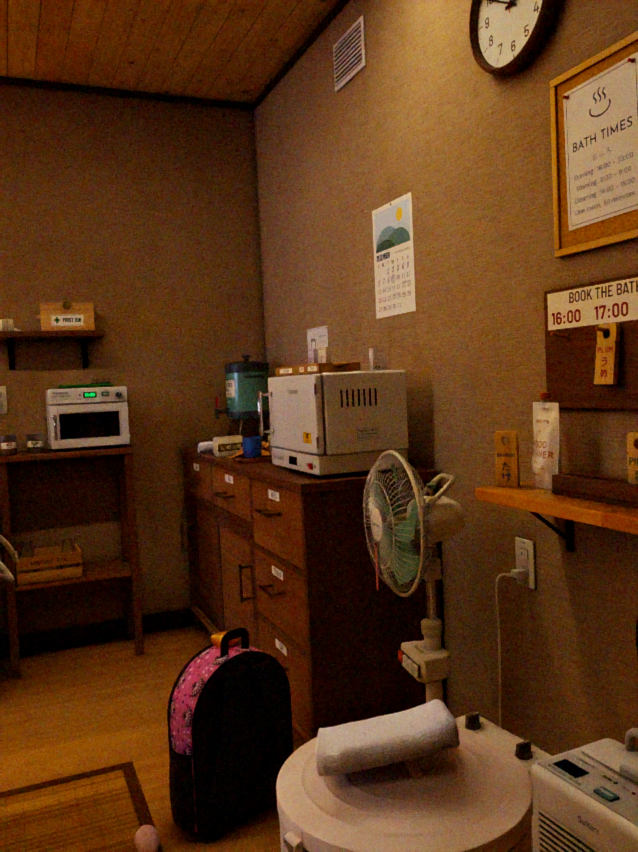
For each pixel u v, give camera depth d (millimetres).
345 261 2705
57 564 3013
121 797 2035
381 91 2383
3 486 2893
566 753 1245
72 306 3069
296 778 973
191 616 3476
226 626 2918
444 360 2140
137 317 3346
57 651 3213
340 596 2088
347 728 1010
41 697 2731
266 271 3504
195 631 3395
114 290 3304
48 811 1982
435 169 2122
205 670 1853
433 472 2181
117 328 3314
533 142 1734
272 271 3428
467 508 2078
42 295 3188
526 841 887
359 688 2121
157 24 2713
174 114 3384
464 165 1991
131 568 3095
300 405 2159
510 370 1864
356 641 2112
